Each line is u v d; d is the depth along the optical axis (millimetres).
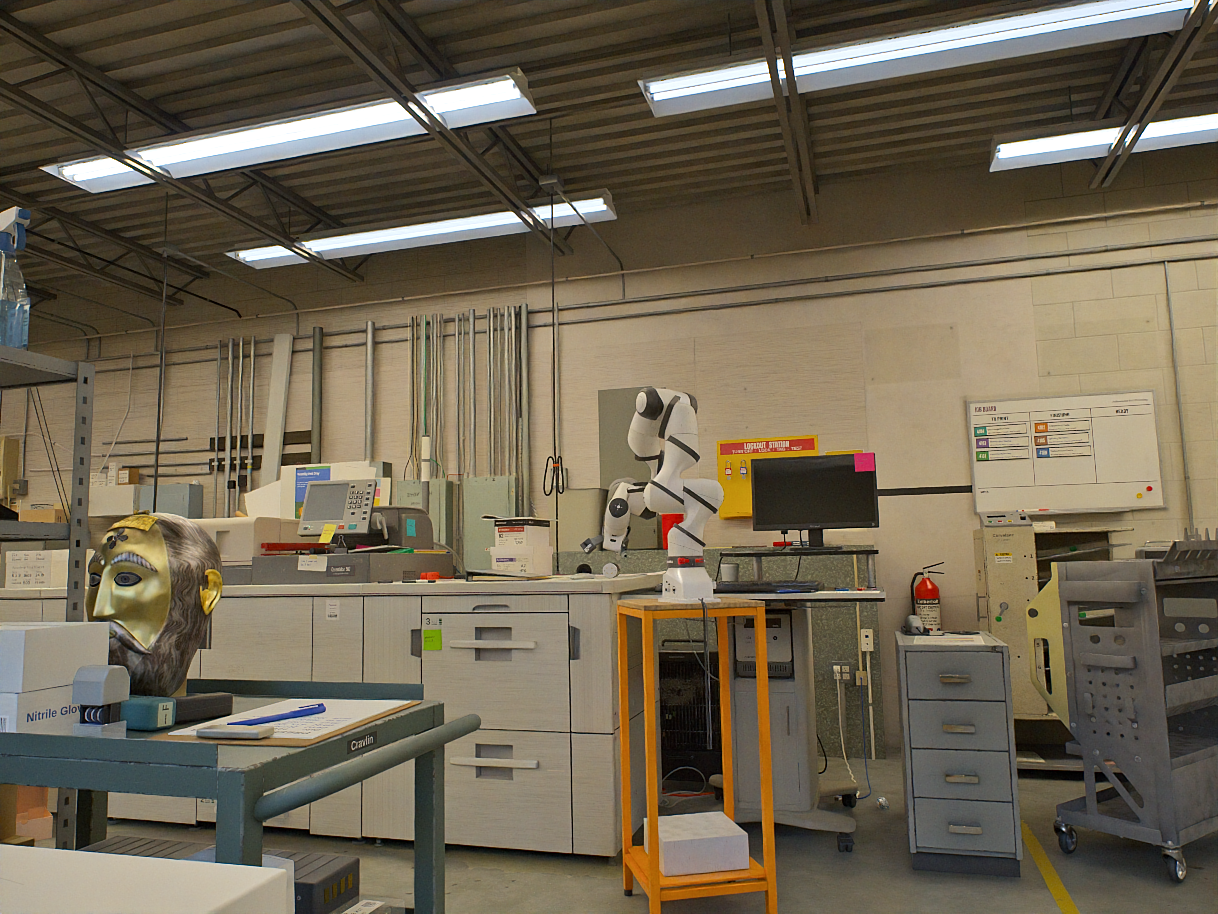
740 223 5442
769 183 5317
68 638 1117
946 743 2933
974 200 5048
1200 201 4652
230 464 6309
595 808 3071
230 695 1257
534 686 3183
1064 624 3112
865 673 4620
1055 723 4514
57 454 6870
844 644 4695
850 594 3000
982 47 3391
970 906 2648
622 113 4384
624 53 3747
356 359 6155
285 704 1317
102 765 981
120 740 976
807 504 3580
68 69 3788
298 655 3484
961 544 4880
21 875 489
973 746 2908
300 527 3612
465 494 5636
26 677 1056
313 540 4047
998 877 2879
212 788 936
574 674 3144
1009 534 4229
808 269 5288
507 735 3194
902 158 4949
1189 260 4692
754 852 3181
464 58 3906
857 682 4627
